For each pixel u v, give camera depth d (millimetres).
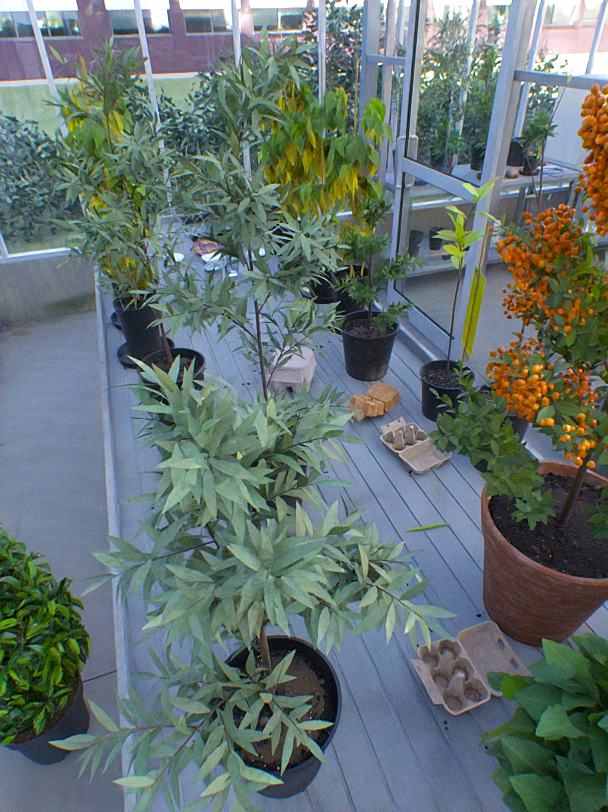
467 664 1018
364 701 988
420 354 1956
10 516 2375
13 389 3204
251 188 869
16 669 1209
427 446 1550
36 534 2288
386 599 596
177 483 417
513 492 817
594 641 740
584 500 910
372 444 1583
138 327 1878
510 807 710
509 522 977
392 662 1047
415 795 867
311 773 832
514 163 4236
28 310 3908
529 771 670
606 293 791
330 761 909
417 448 1532
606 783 566
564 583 860
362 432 1630
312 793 872
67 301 3967
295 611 603
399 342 2077
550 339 937
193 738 942
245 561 449
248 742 599
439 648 1045
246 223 909
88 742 1622
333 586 638
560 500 1019
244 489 454
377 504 1392
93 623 1944
